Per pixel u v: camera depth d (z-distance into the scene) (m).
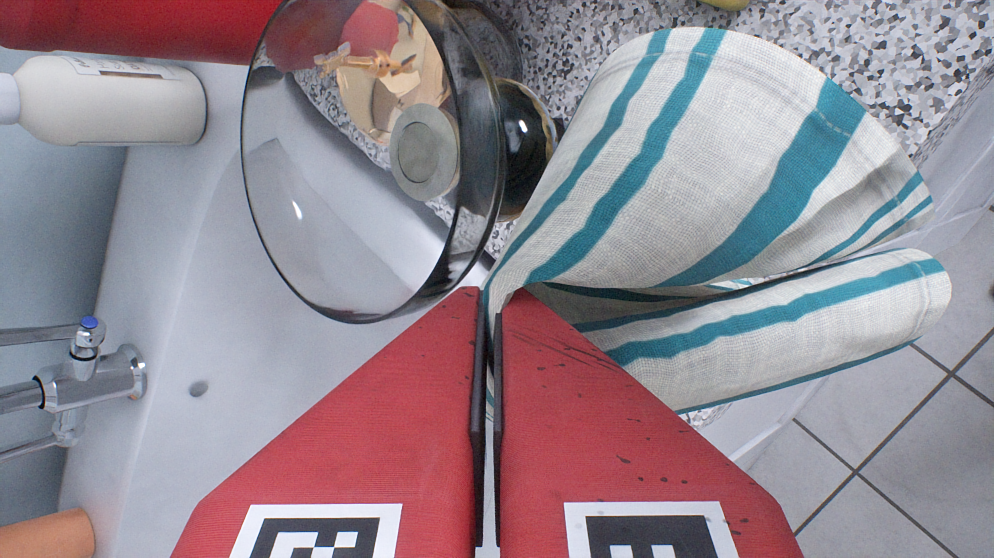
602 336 0.168
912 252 0.201
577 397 0.112
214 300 0.676
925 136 0.272
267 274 0.692
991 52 0.256
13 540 0.789
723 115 0.155
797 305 0.183
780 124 0.158
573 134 0.173
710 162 0.153
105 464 0.797
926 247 0.718
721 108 0.156
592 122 0.168
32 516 0.936
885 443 1.087
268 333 0.742
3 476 0.861
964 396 1.015
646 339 0.169
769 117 0.158
